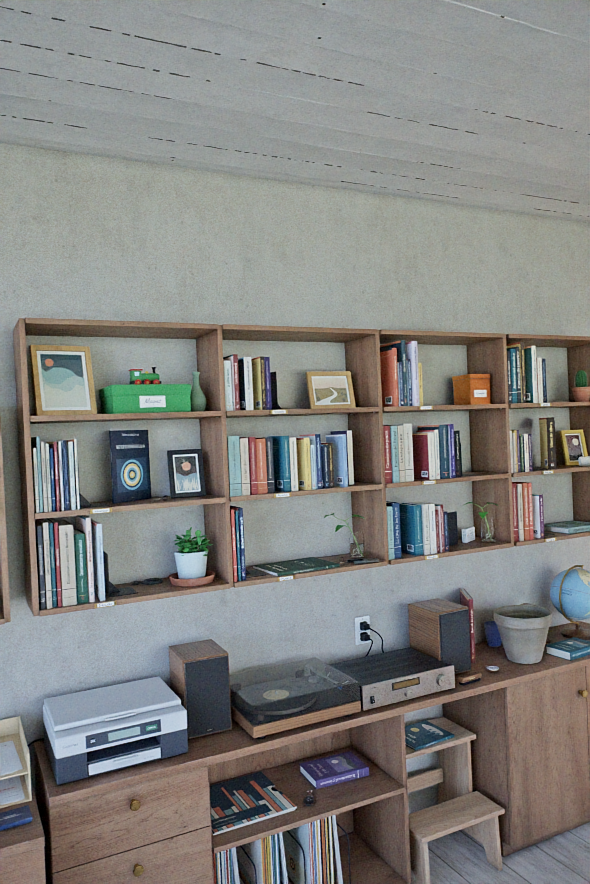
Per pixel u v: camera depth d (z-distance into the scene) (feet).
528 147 8.800
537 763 9.688
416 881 9.058
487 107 7.650
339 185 9.874
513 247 11.455
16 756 7.278
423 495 10.617
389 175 9.555
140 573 8.682
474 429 10.917
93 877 7.006
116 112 7.386
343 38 6.182
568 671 9.964
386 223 10.345
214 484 8.620
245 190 9.341
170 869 7.359
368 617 10.139
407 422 10.493
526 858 9.620
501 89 7.249
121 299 8.596
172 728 7.511
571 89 7.320
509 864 9.505
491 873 9.332
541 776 9.720
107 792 7.072
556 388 11.869
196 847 7.487
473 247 11.079
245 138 8.181
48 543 7.430
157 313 8.797
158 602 8.781
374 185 9.915
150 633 8.734
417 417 10.576
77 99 7.078
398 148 8.668
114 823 7.102
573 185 10.286
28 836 6.311
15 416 8.047
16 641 8.038
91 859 6.998
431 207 10.715
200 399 8.400
